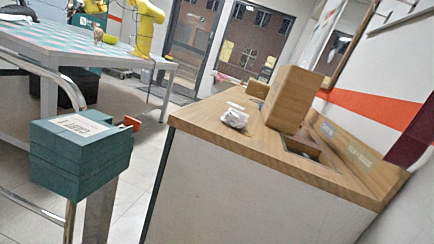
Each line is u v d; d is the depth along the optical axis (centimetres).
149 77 415.1
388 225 42.8
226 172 51.9
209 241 60.2
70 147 27.5
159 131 234.1
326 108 103.3
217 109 72.8
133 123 41.1
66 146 27.7
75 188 29.7
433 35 51.8
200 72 411.3
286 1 336.1
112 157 35.1
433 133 37.3
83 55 107.2
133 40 419.0
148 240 66.4
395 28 70.4
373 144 57.6
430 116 36.6
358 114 71.6
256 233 55.3
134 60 151.2
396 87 57.7
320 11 285.5
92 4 176.1
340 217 48.2
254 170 49.9
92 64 116.3
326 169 52.8
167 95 244.1
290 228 52.3
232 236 57.6
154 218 62.8
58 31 148.5
